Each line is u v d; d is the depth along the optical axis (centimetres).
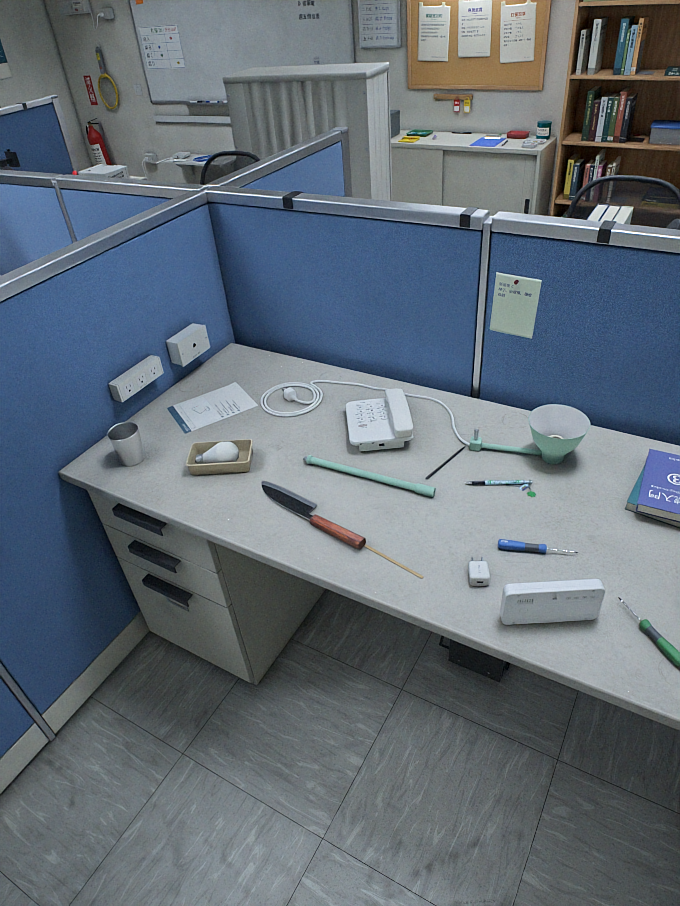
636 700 93.6
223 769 163.2
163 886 142.2
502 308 145.5
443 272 147.9
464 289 147.7
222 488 140.1
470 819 149.1
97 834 152.2
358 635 193.3
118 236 147.2
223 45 454.4
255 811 154.2
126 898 140.7
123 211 189.6
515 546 118.1
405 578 115.9
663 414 140.6
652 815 146.2
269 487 138.7
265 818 152.8
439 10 371.6
